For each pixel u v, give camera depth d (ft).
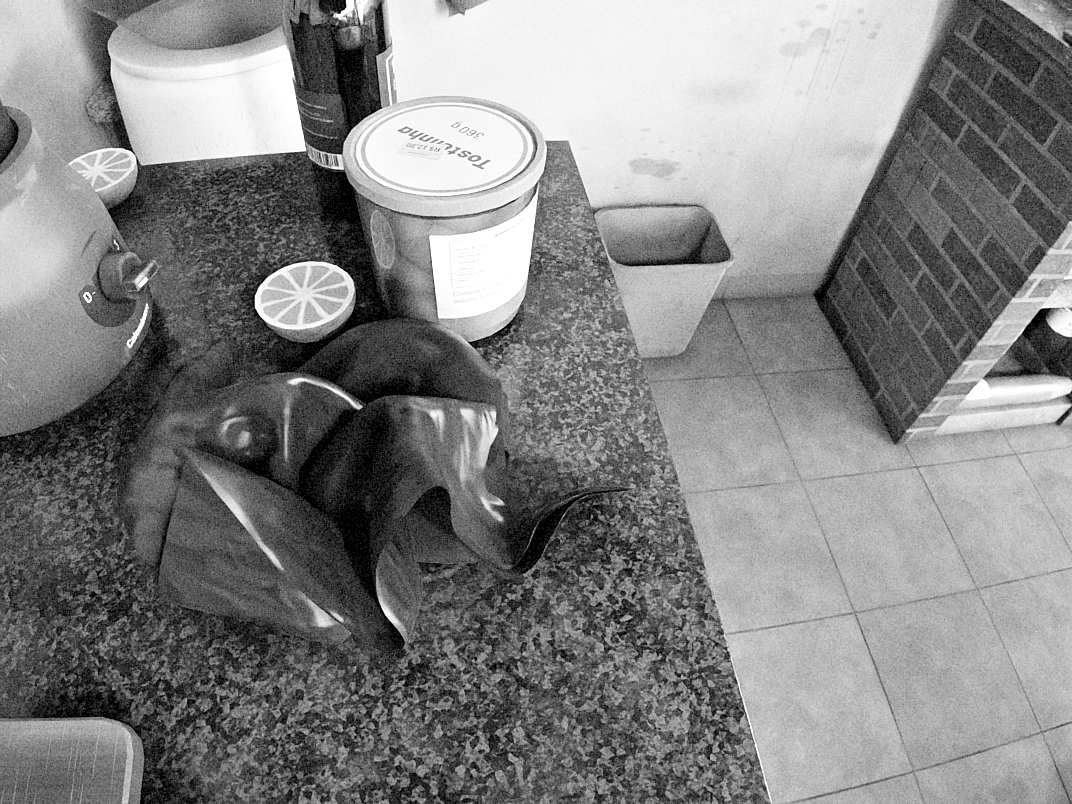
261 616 0.986
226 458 0.996
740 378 5.404
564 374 1.442
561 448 1.324
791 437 5.062
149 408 1.329
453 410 1.068
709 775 0.967
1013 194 3.648
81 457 1.247
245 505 0.864
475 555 0.975
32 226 1.062
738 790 0.954
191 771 0.925
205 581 0.970
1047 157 3.354
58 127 2.518
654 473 1.300
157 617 1.067
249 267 1.605
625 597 1.141
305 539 0.935
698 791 0.952
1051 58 3.195
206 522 0.958
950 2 3.872
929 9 3.910
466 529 1.012
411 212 1.146
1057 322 4.892
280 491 0.937
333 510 1.047
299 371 1.366
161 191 1.791
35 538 1.134
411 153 1.221
